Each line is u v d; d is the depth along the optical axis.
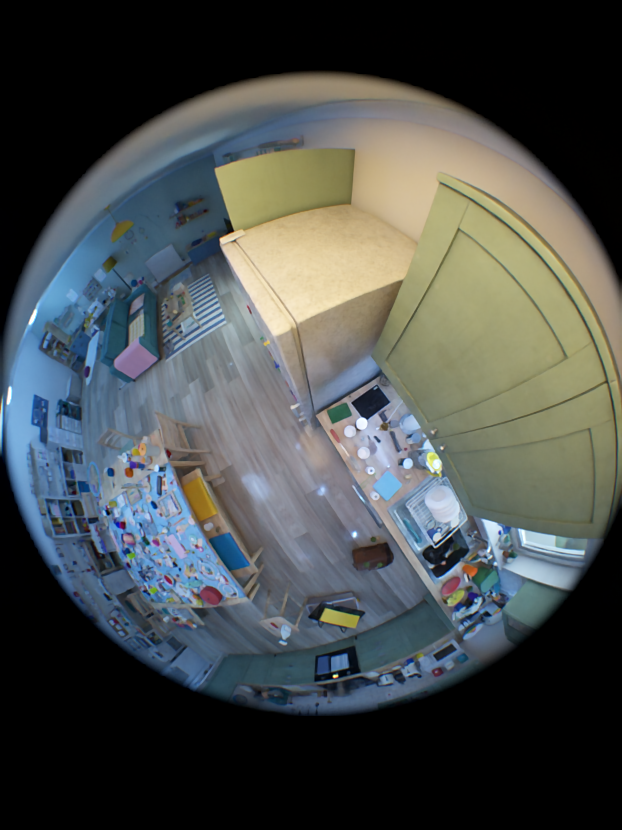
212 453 2.119
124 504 1.195
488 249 0.185
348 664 0.639
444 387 0.514
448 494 0.985
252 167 0.350
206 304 2.825
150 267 2.684
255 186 0.436
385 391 1.359
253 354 2.493
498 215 0.117
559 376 0.157
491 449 0.407
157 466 1.259
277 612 1.441
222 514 1.580
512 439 0.315
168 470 1.344
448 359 0.447
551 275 0.100
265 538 1.817
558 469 0.178
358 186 0.559
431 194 0.354
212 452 2.122
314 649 1.105
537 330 0.180
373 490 1.162
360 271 0.484
